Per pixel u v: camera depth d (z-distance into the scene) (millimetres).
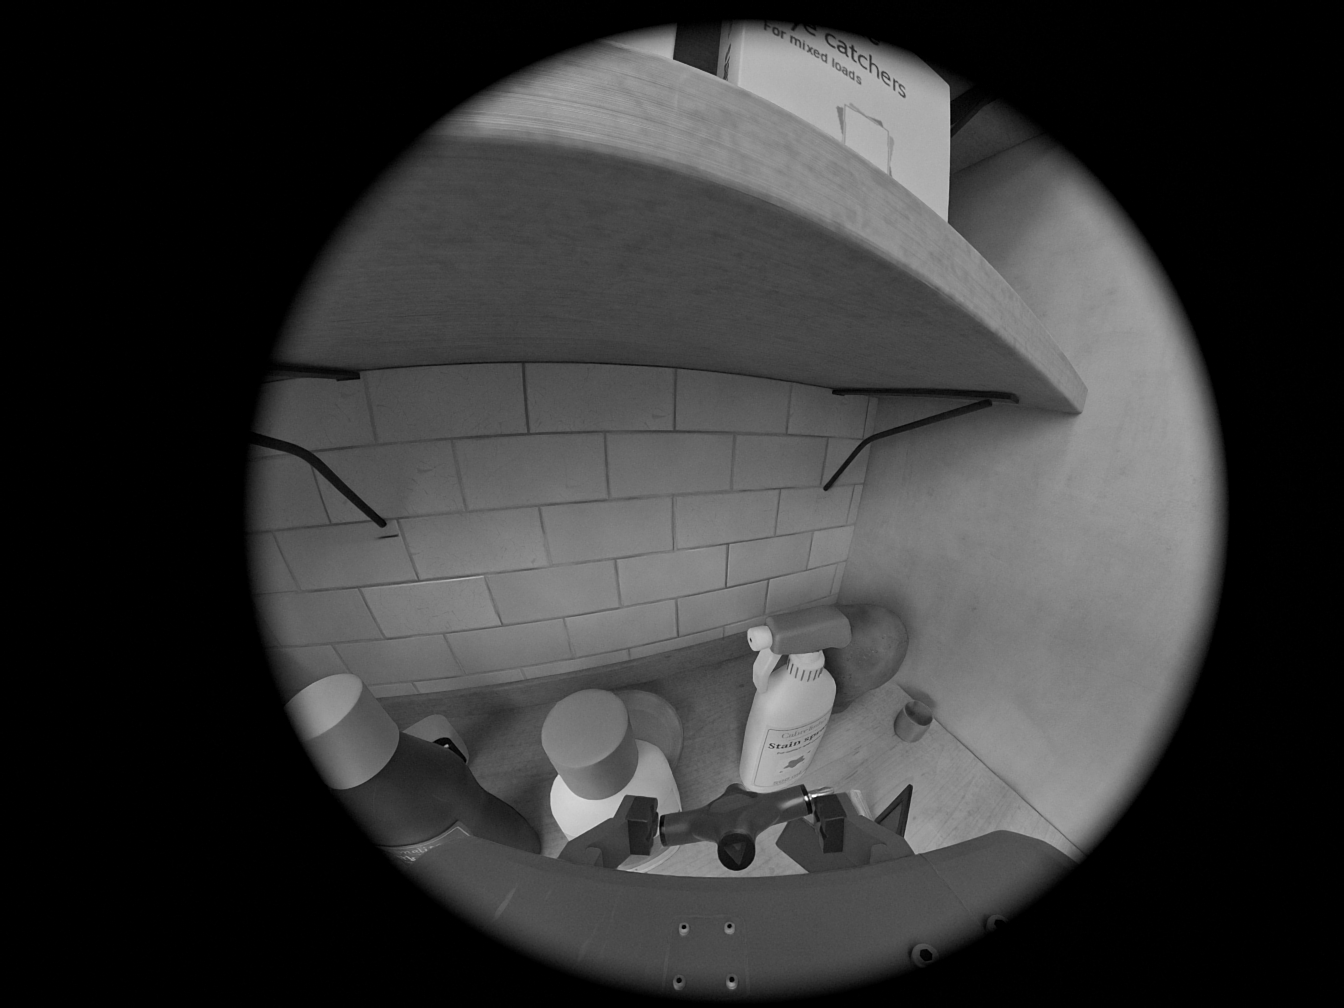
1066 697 209
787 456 383
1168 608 140
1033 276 205
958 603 331
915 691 390
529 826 188
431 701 270
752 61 56
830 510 454
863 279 72
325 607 193
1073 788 184
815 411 378
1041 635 239
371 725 95
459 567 255
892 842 70
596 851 68
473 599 270
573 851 67
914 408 368
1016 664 261
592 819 129
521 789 237
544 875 51
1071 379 152
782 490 399
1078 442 202
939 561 355
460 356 176
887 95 72
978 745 292
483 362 211
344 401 163
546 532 286
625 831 84
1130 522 168
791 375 295
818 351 173
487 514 253
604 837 76
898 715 344
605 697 149
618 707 144
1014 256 214
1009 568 273
